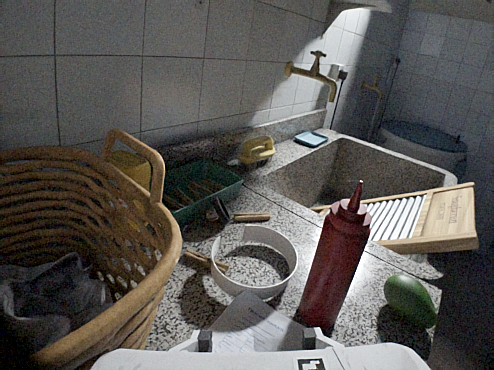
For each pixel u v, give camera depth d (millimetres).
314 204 1148
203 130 707
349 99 1549
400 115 2197
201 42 613
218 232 508
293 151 938
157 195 279
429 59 2008
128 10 461
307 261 478
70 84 424
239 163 785
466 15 1816
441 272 498
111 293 332
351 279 337
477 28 1794
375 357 161
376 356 162
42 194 341
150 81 543
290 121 1001
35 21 355
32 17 350
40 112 399
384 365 153
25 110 381
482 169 1930
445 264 521
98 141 495
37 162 334
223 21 644
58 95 414
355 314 390
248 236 490
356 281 451
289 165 854
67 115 435
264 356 167
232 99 759
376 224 733
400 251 577
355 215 312
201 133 705
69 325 227
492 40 1757
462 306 1508
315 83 1139
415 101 2116
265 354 169
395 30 1885
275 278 431
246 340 328
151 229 482
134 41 490
